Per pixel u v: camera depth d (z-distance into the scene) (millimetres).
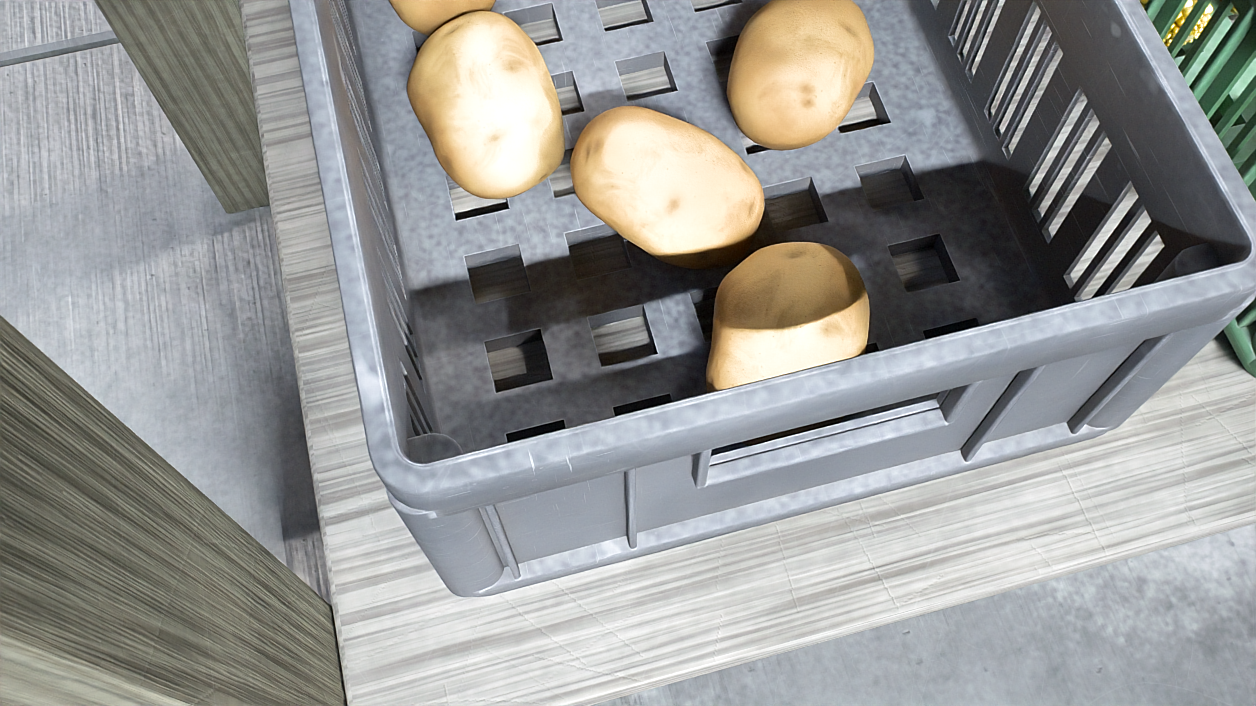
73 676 233
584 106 562
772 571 477
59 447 244
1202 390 510
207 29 630
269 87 583
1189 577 677
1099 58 428
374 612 471
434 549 390
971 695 649
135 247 776
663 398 502
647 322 516
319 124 391
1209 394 509
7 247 776
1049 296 512
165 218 785
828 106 511
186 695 284
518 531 416
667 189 484
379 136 554
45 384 245
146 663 263
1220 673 653
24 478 224
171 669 278
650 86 582
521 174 512
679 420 345
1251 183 477
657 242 492
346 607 472
